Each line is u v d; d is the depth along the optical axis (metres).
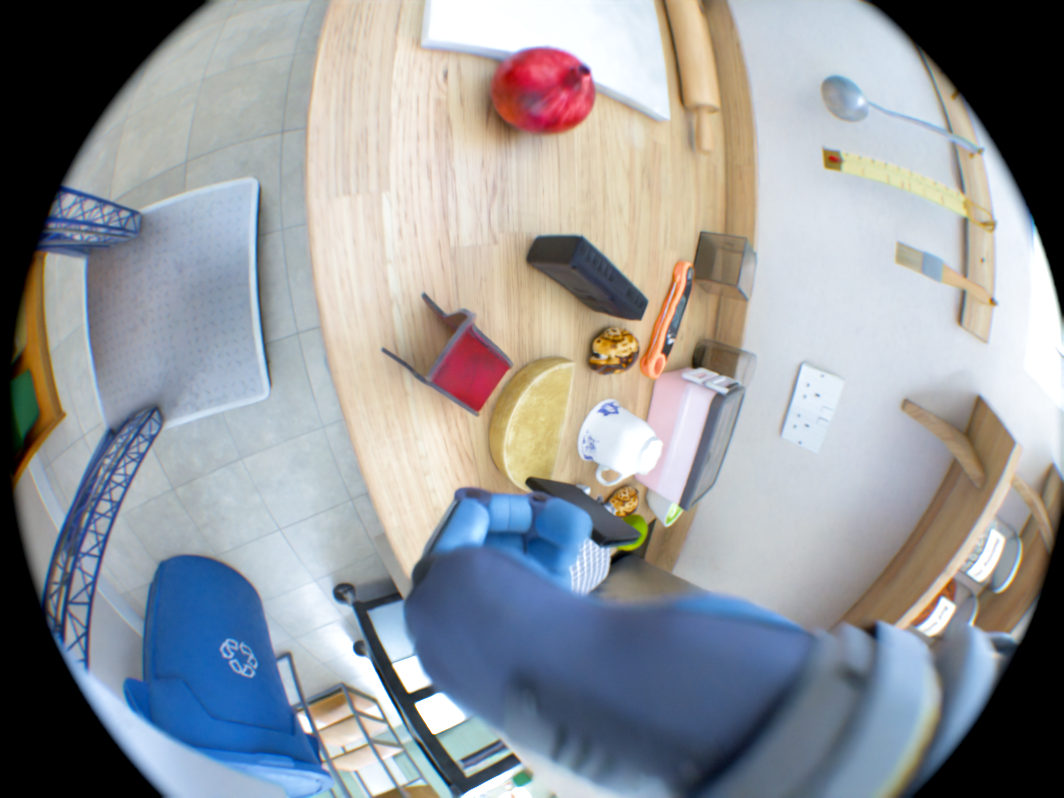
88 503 0.136
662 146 0.301
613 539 0.272
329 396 0.984
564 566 0.109
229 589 0.746
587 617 0.052
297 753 0.403
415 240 0.197
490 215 0.223
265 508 0.923
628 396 0.436
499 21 0.121
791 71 0.209
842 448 0.424
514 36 0.136
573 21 0.146
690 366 0.535
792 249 0.397
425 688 0.892
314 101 0.105
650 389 0.468
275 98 0.424
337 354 0.193
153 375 0.433
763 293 0.471
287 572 1.043
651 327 0.413
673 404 0.447
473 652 0.051
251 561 0.916
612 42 0.177
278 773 0.282
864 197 0.251
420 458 0.267
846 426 0.410
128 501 0.481
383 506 0.258
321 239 0.156
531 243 0.255
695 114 0.313
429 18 0.098
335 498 1.116
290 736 0.446
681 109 0.293
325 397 0.975
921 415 0.264
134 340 0.360
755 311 0.496
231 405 0.632
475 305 0.247
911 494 0.309
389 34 0.100
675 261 0.398
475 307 0.248
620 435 0.365
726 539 0.687
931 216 0.158
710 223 0.427
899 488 0.331
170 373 0.474
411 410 0.246
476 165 0.197
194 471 0.695
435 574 0.063
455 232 0.212
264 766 0.257
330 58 0.090
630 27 0.173
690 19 0.175
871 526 0.386
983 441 0.138
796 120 0.269
